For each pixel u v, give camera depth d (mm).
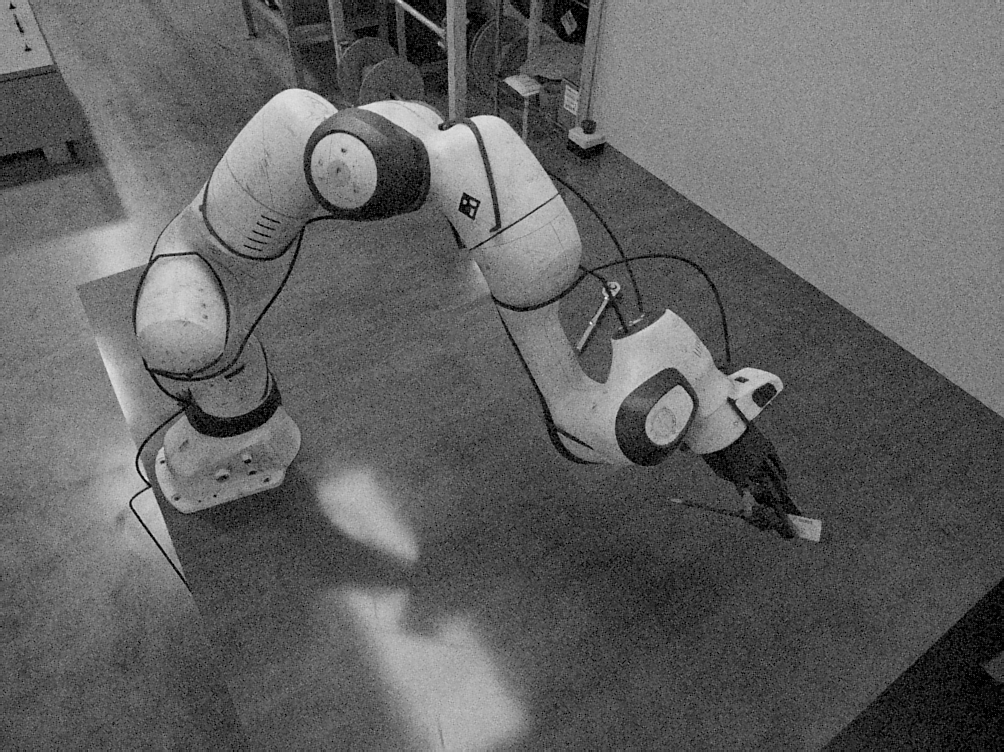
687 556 993
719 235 1529
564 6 2586
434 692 855
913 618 940
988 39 986
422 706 844
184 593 1657
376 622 913
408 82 2942
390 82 2897
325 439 1113
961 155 1080
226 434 974
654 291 1391
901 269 1242
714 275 1432
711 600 949
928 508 1062
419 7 3611
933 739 1488
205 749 1430
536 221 651
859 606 950
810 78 1242
